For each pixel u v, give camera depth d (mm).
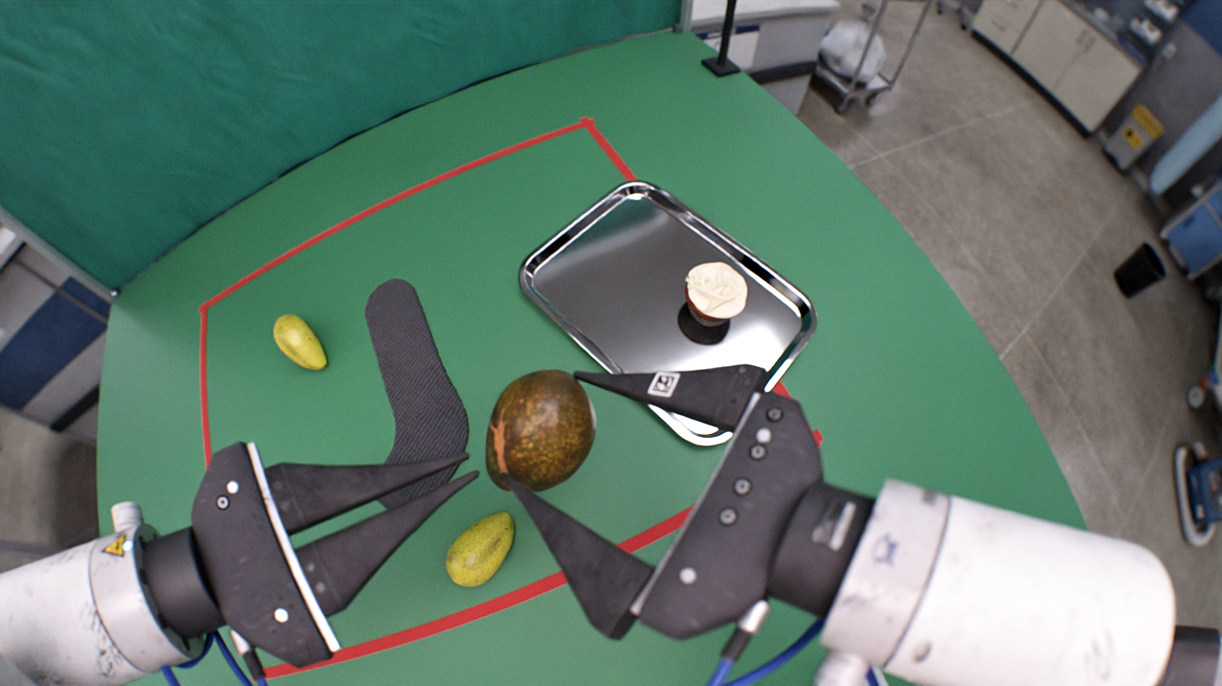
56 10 211
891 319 547
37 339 655
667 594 166
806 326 534
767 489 177
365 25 581
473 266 596
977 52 2619
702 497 199
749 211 628
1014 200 1793
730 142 695
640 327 549
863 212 630
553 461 264
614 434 494
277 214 668
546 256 593
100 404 504
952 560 105
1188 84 1218
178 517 431
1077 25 1726
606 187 652
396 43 639
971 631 89
